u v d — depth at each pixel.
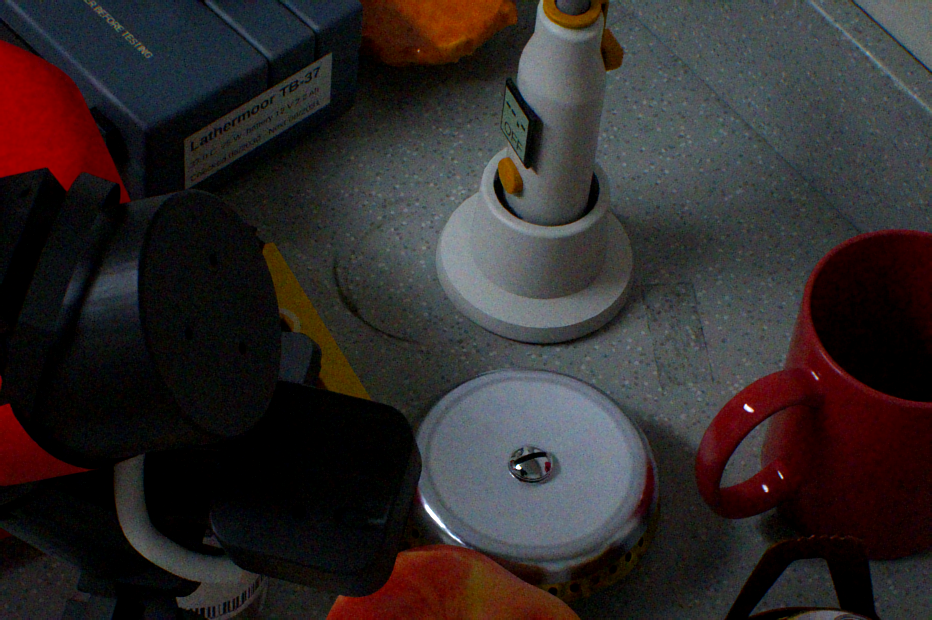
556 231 1.030
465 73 1.143
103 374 0.643
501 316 1.055
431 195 1.102
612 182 1.113
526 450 0.987
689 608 0.994
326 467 0.701
